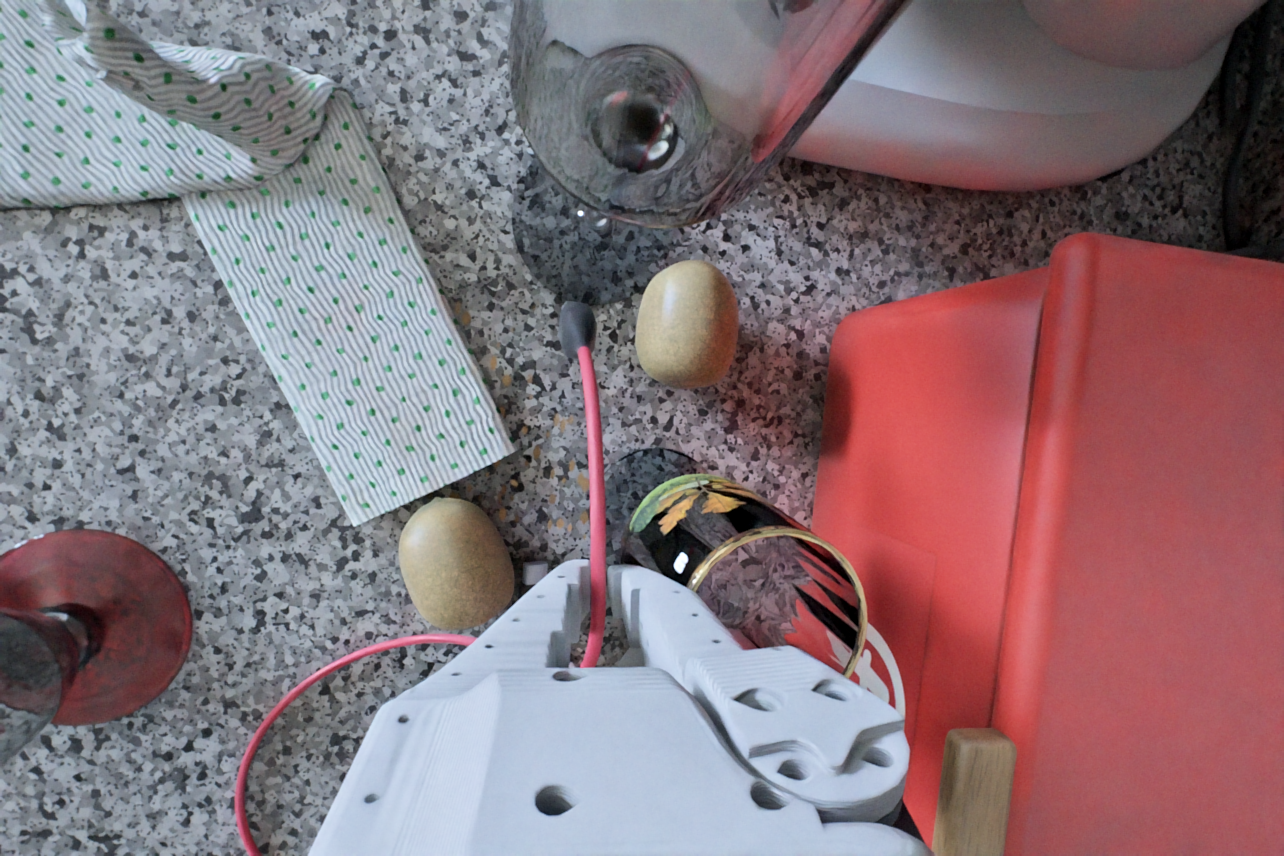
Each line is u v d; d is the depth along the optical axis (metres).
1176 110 0.289
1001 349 0.188
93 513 0.251
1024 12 0.268
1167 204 0.329
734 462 0.297
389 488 0.264
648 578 0.141
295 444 0.263
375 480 0.264
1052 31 0.269
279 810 0.272
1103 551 0.168
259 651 0.266
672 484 0.209
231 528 0.261
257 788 0.270
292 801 0.273
